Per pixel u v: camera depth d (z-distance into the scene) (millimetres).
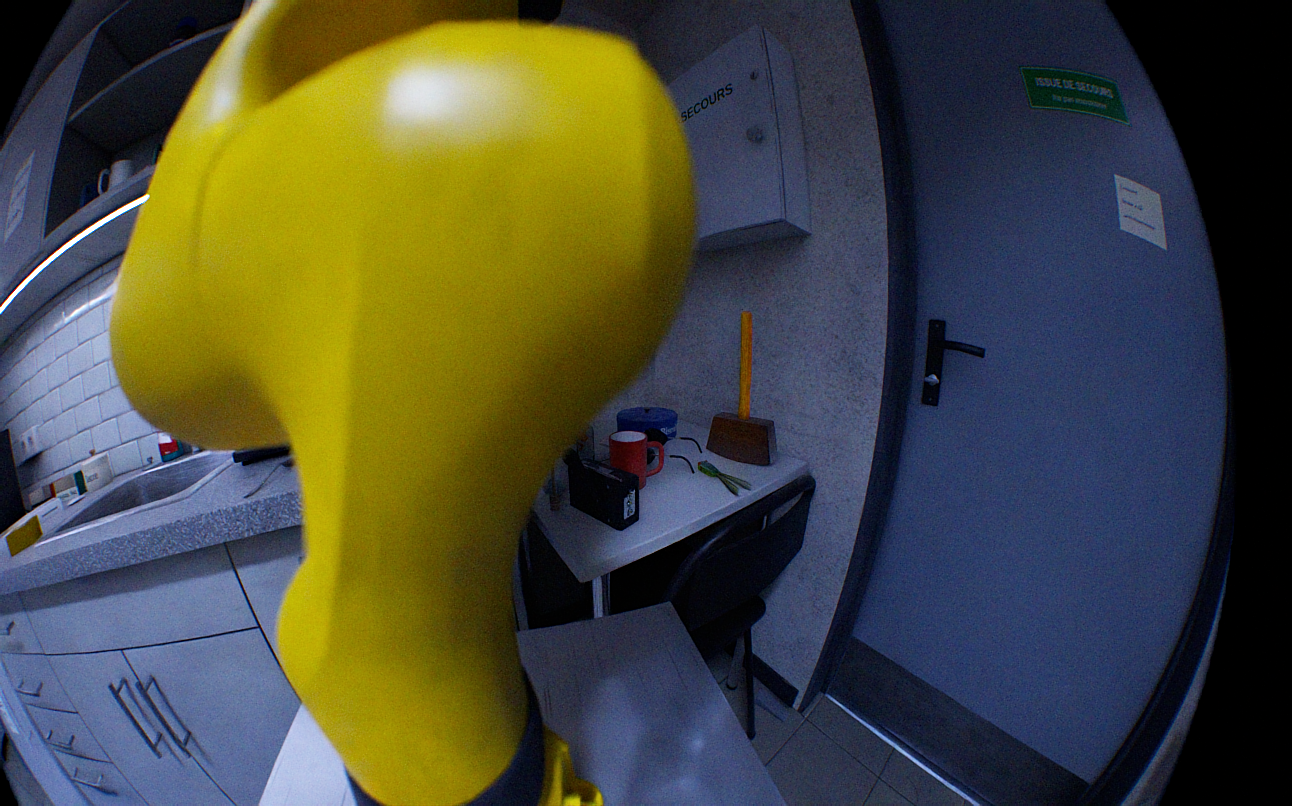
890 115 427
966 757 425
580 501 618
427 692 91
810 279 687
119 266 331
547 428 79
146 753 199
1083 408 232
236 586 323
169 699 251
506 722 127
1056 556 296
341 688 77
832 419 709
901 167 477
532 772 136
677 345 1171
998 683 392
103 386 365
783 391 826
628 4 786
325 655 72
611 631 388
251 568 334
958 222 416
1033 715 277
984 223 362
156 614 244
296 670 77
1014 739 308
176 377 55
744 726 861
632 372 83
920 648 614
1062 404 280
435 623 86
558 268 57
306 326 50
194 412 65
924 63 325
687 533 567
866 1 340
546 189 50
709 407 1087
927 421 589
